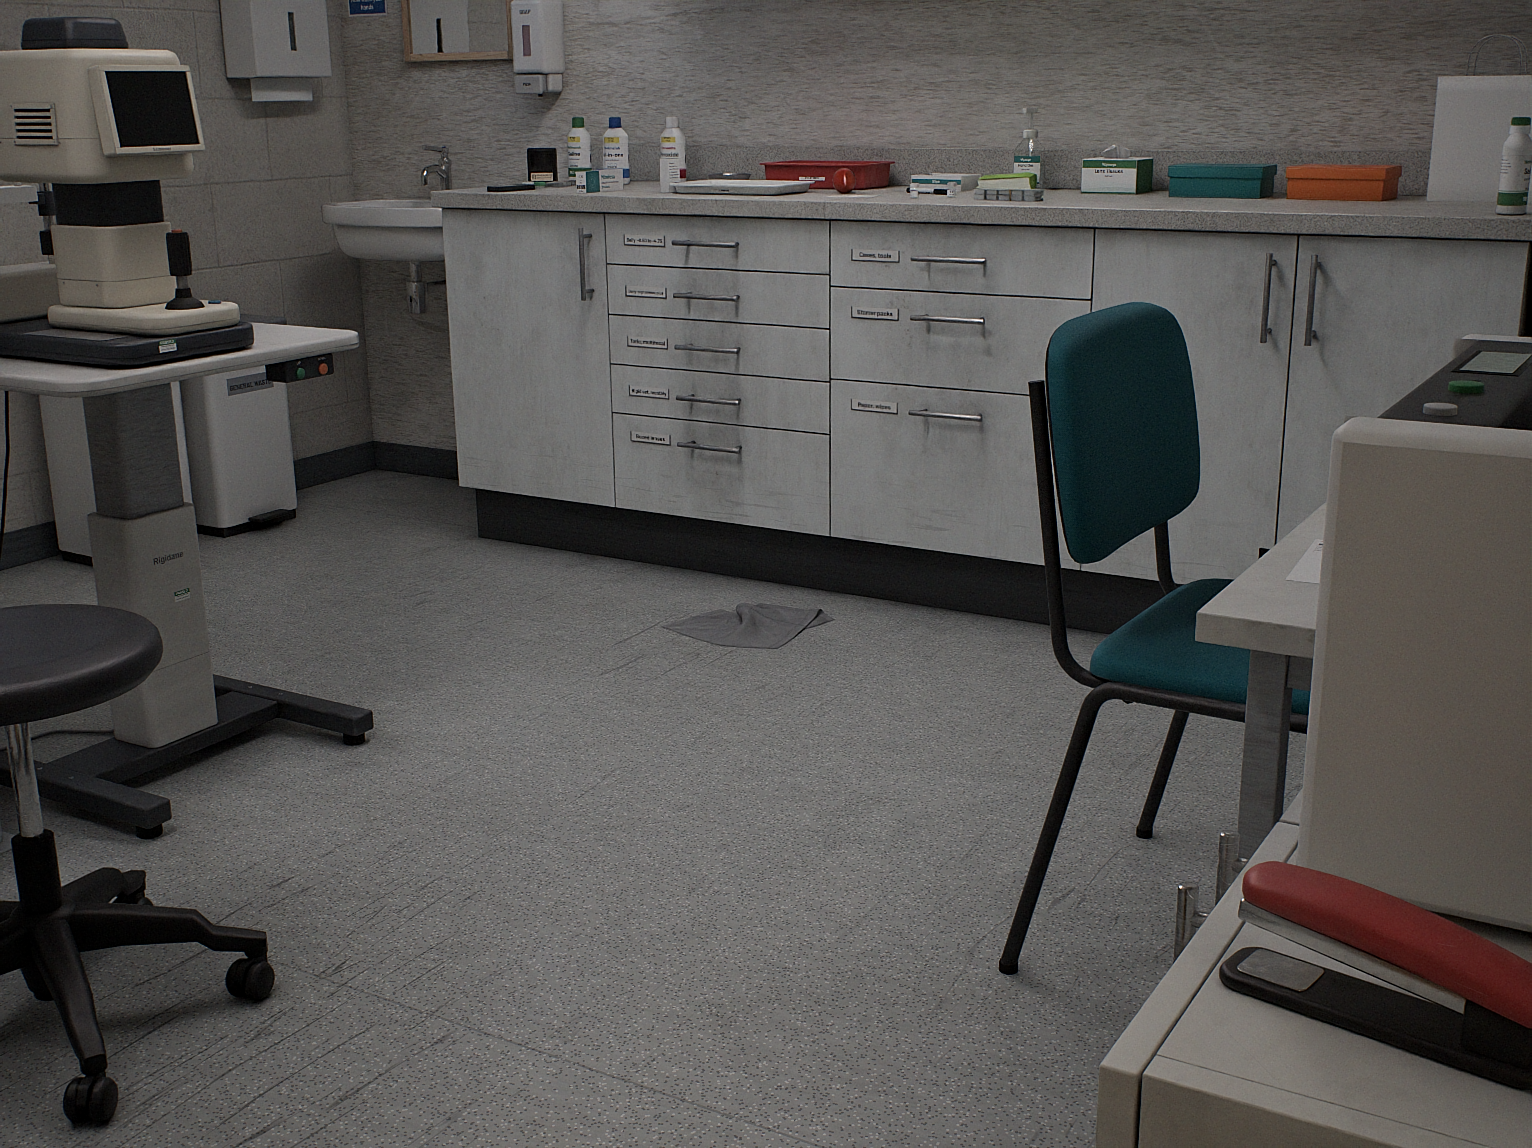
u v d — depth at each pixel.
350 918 2.431
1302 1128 0.701
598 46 4.551
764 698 3.290
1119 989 2.214
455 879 2.548
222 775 2.949
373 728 3.160
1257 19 3.676
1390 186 3.465
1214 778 2.885
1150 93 3.832
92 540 2.855
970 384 3.602
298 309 4.994
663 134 4.317
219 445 4.464
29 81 2.543
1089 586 3.645
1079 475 2.076
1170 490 2.337
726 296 3.810
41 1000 2.150
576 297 4.075
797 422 3.845
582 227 4.016
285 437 4.657
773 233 3.756
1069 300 3.444
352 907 2.464
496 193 4.094
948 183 3.687
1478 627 0.809
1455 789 0.834
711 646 3.603
